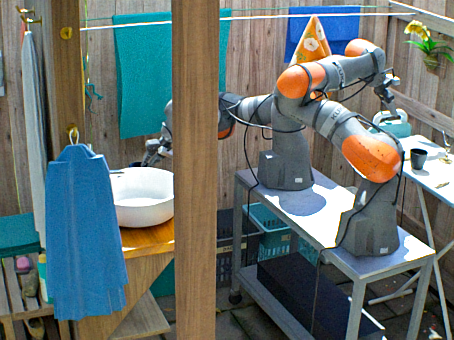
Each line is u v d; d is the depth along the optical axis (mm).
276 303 3076
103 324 2503
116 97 3289
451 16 3155
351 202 2851
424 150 2915
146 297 2824
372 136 2325
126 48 3067
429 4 3303
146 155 2860
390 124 3301
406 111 3602
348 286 3607
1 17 2901
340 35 3489
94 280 2271
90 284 2275
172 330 3217
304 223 2667
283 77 2415
